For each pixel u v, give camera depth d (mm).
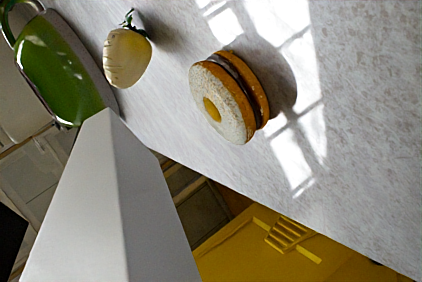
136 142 83
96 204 57
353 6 162
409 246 231
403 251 239
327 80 203
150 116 550
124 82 352
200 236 4341
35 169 3592
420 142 176
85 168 67
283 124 265
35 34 627
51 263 53
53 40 618
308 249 2044
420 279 242
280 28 208
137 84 506
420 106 165
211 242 2401
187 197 4215
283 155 292
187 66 339
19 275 3588
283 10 198
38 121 1118
